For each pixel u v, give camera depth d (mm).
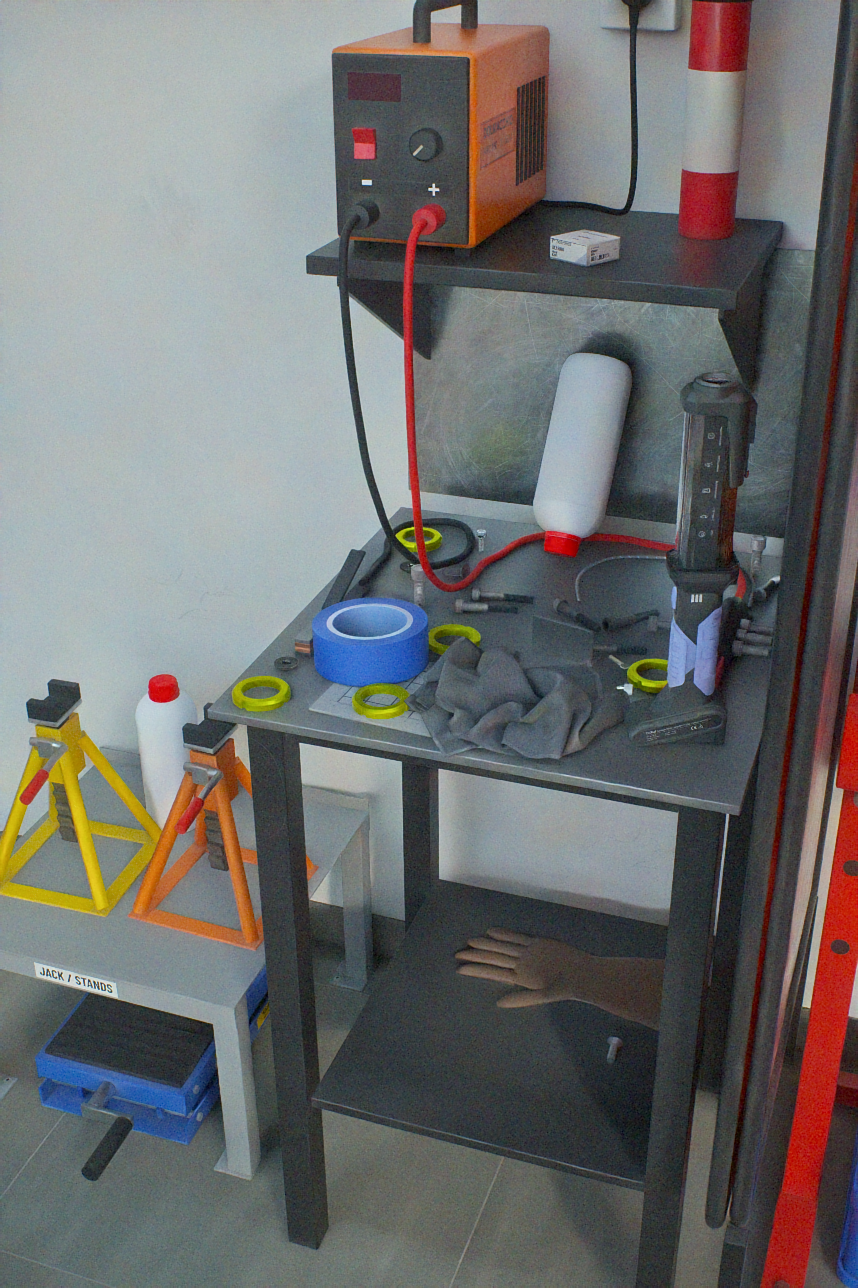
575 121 1666
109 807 2184
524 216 1660
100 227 1929
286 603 2100
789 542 1130
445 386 1861
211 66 1780
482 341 1817
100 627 2235
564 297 1757
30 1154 1980
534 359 1805
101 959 1881
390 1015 1852
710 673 1357
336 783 2217
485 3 1640
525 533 1819
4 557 2237
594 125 1661
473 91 1394
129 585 2180
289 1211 1823
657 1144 1564
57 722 1912
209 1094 2040
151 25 1781
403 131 1425
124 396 2035
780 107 1586
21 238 1977
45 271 1987
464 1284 1795
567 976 1899
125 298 1965
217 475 2042
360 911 2222
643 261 1471
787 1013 1772
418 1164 1964
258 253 1871
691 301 1392
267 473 2013
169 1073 1985
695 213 1541
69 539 2179
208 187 1853
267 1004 2205
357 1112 1713
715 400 1227
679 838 1379
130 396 2032
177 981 1843
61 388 2064
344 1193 1921
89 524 2154
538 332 1788
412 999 1878
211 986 1835
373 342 1873
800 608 1156
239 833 2124
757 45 1566
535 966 1912
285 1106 1735
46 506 2166
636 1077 1754
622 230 1595
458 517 1865
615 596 1664
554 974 1900
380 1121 1707
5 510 2196
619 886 2127
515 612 1620
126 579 2177
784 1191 1857
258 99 1779
